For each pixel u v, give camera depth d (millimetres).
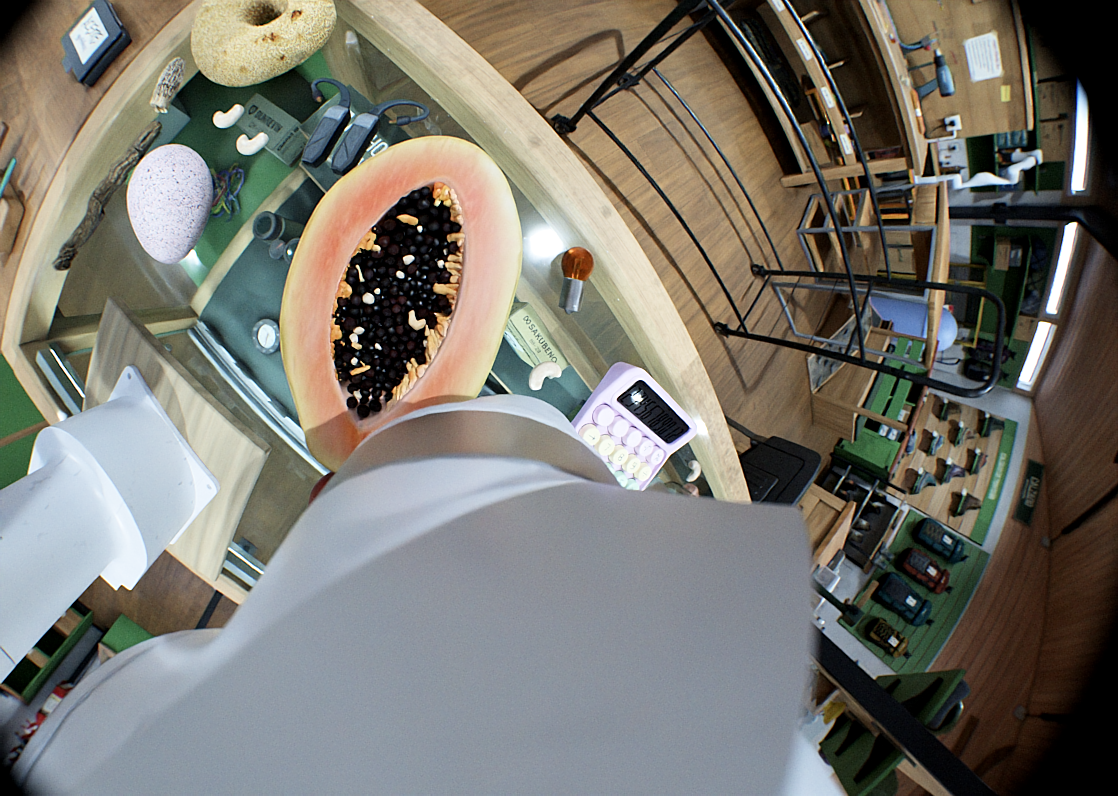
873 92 478
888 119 513
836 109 624
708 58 895
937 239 528
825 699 505
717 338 1422
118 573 84
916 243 691
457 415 55
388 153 107
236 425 163
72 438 59
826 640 643
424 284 148
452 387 151
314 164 133
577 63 821
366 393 147
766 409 1739
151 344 120
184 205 88
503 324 148
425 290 149
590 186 193
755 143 1133
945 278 637
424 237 135
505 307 146
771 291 1458
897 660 874
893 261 1646
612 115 942
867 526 1709
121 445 90
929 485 1457
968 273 943
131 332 109
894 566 1399
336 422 139
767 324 1518
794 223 1377
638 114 961
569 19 720
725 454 322
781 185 1265
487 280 140
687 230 971
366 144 140
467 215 128
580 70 837
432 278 145
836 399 1681
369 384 145
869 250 1050
